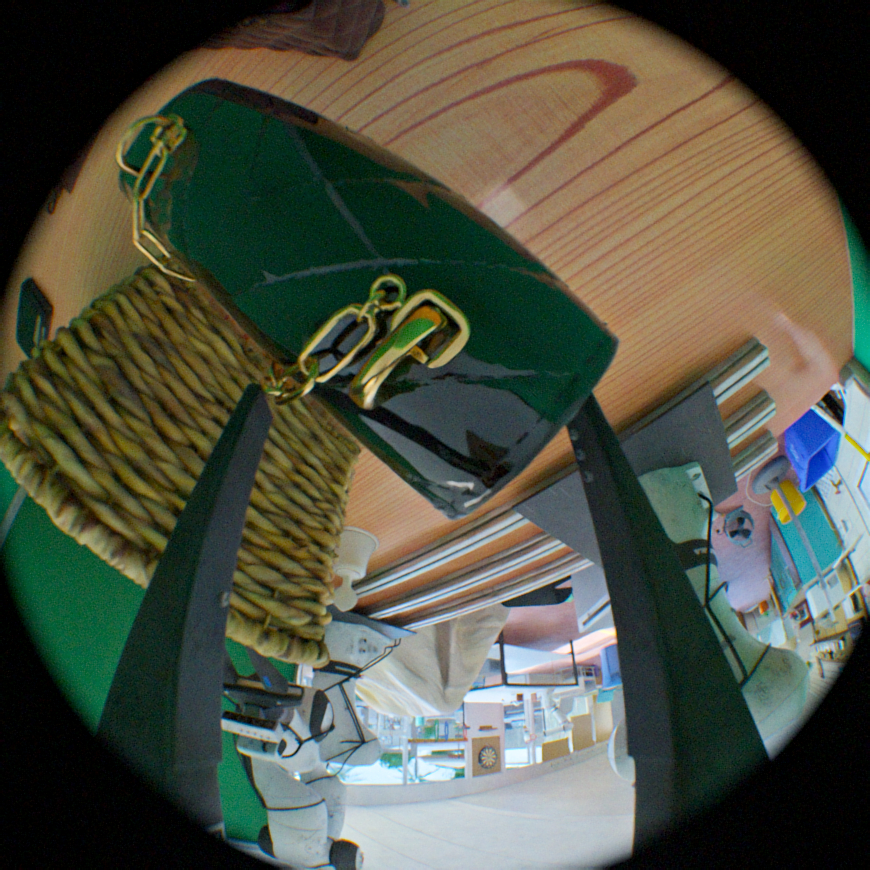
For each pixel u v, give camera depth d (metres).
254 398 0.084
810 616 2.131
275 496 0.284
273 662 1.031
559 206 0.246
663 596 0.053
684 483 0.390
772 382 0.351
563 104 0.181
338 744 0.557
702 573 0.308
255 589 0.224
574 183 0.230
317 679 0.687
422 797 2.978
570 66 0.152
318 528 0.314
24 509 0.510
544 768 4.489
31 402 0.104
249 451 0.081
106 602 0.665
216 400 0.270
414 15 0.122
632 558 0.062
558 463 0.452
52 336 0.276
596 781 3.247
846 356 0.296
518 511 0.460
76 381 0.143
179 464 0.215
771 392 0.363
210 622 0.053
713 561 0.319
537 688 3.169
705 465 0.409
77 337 0.147
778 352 0.318
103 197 0.180
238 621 0.195
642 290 0.292
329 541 0.314
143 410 0.195
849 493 1.193
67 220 0.176
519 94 0.178
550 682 6.267
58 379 0.126
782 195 0.181
